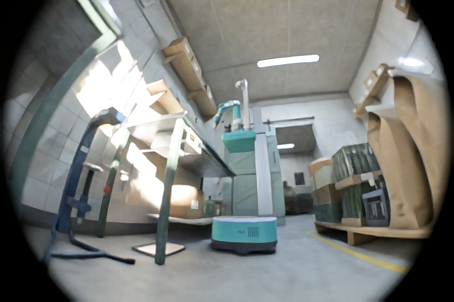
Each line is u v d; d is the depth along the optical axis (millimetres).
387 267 219
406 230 249
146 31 1320
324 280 321
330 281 302
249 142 1232
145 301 222
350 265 362
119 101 1027
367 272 259
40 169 410
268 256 705
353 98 2894
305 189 5838
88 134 622
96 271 274
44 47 329
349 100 2987
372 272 243
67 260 239
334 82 2939
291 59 2506
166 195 658
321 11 1664
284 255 691
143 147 1272
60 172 529
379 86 1816
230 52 2545
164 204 637
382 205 482
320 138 2774
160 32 1584
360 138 2491
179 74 1969
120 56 1013
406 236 228
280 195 2434
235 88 3372
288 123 3153
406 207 285
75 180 513
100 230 640
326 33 1980
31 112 374
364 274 256
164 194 664
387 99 1766
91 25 341
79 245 388
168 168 732
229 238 817
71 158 613
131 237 852
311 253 644
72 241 383
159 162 1477
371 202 557
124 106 1079
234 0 1713
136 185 1121
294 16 1838
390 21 1137
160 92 1401
